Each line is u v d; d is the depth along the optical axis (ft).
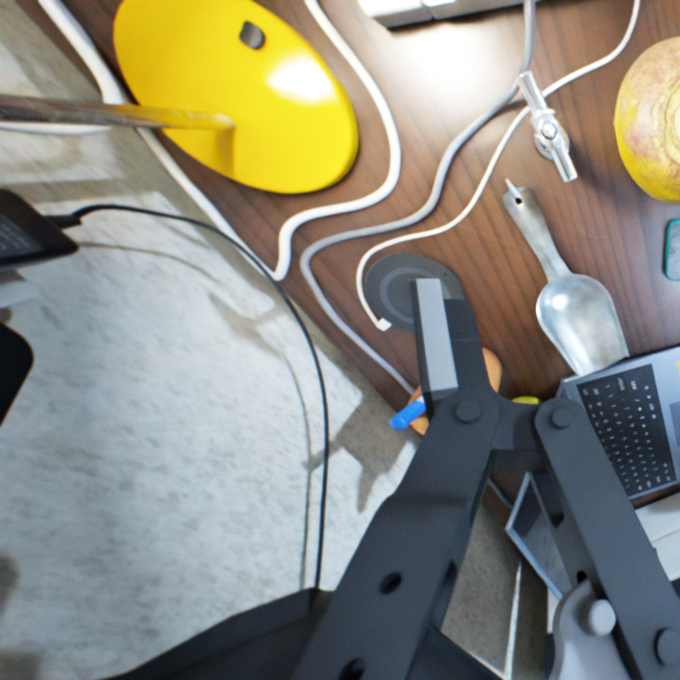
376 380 1.346
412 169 1.049
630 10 0.996
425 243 1.156
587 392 1.583
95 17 0.771
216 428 0.880
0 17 0.756
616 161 1.181
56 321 0.687
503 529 2.083
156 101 0.817
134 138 0.922
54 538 0.602
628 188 1.234
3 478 0.575
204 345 0.916
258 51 0.812
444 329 0.261
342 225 1.074
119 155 0.878
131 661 0.636
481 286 1.272
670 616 0.201
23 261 0.548
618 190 1.228
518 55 0.983
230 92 0.818
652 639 0.191
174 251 0.923
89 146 0.827
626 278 1.402
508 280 1.286
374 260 1.143
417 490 0.189
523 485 1.055
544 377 1.535
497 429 0.240
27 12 0.746
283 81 0.844
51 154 0.760
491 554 1.871
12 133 0.715
